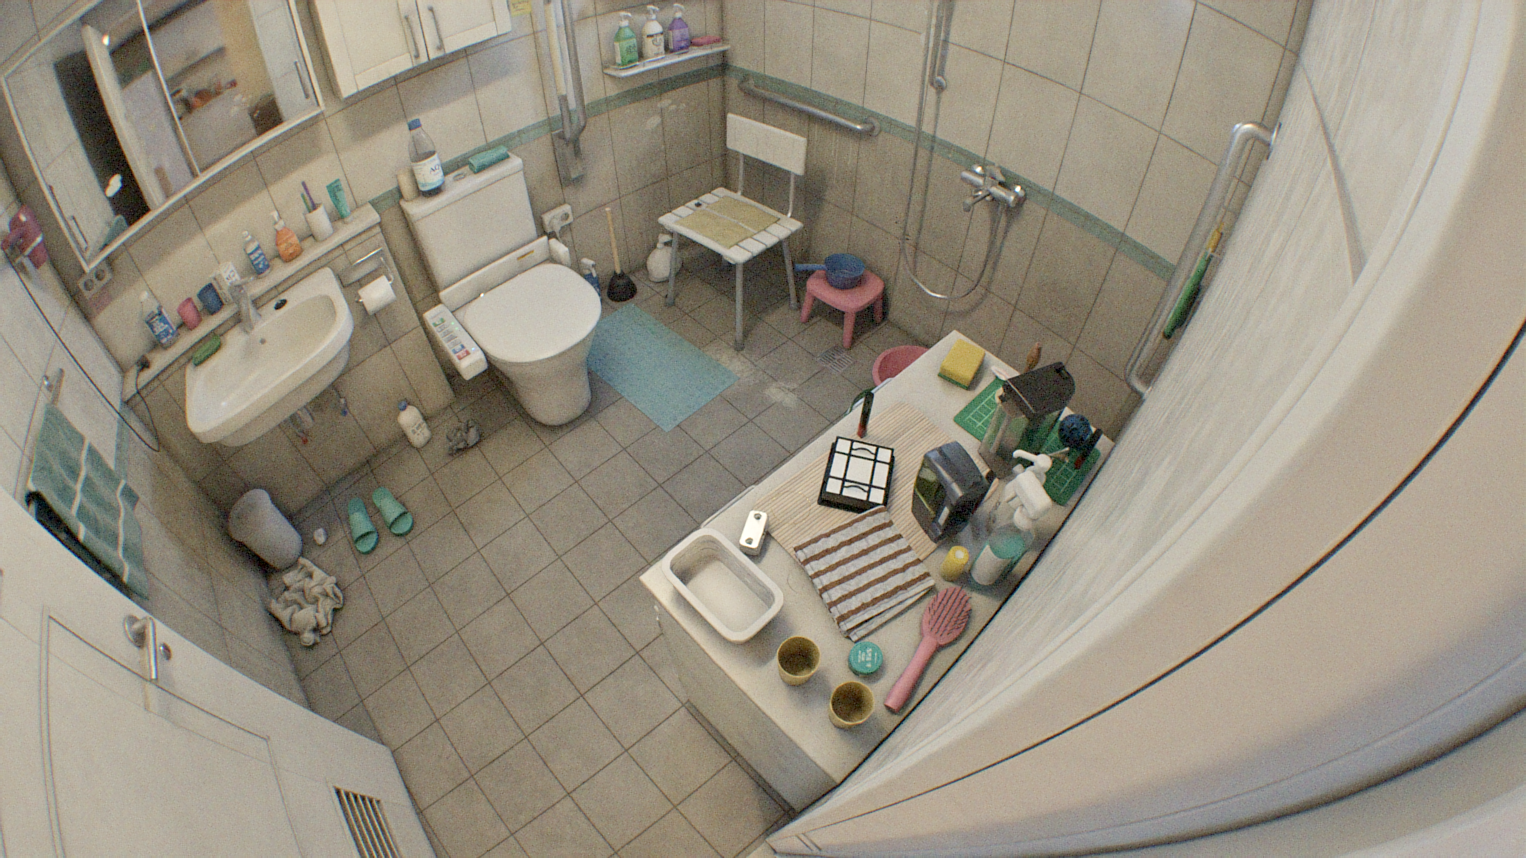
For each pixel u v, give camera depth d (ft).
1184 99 3.399
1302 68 1.312
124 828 1.129
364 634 5.314
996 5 4.180
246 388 4.508
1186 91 3.339
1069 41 3.898
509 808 4.368
